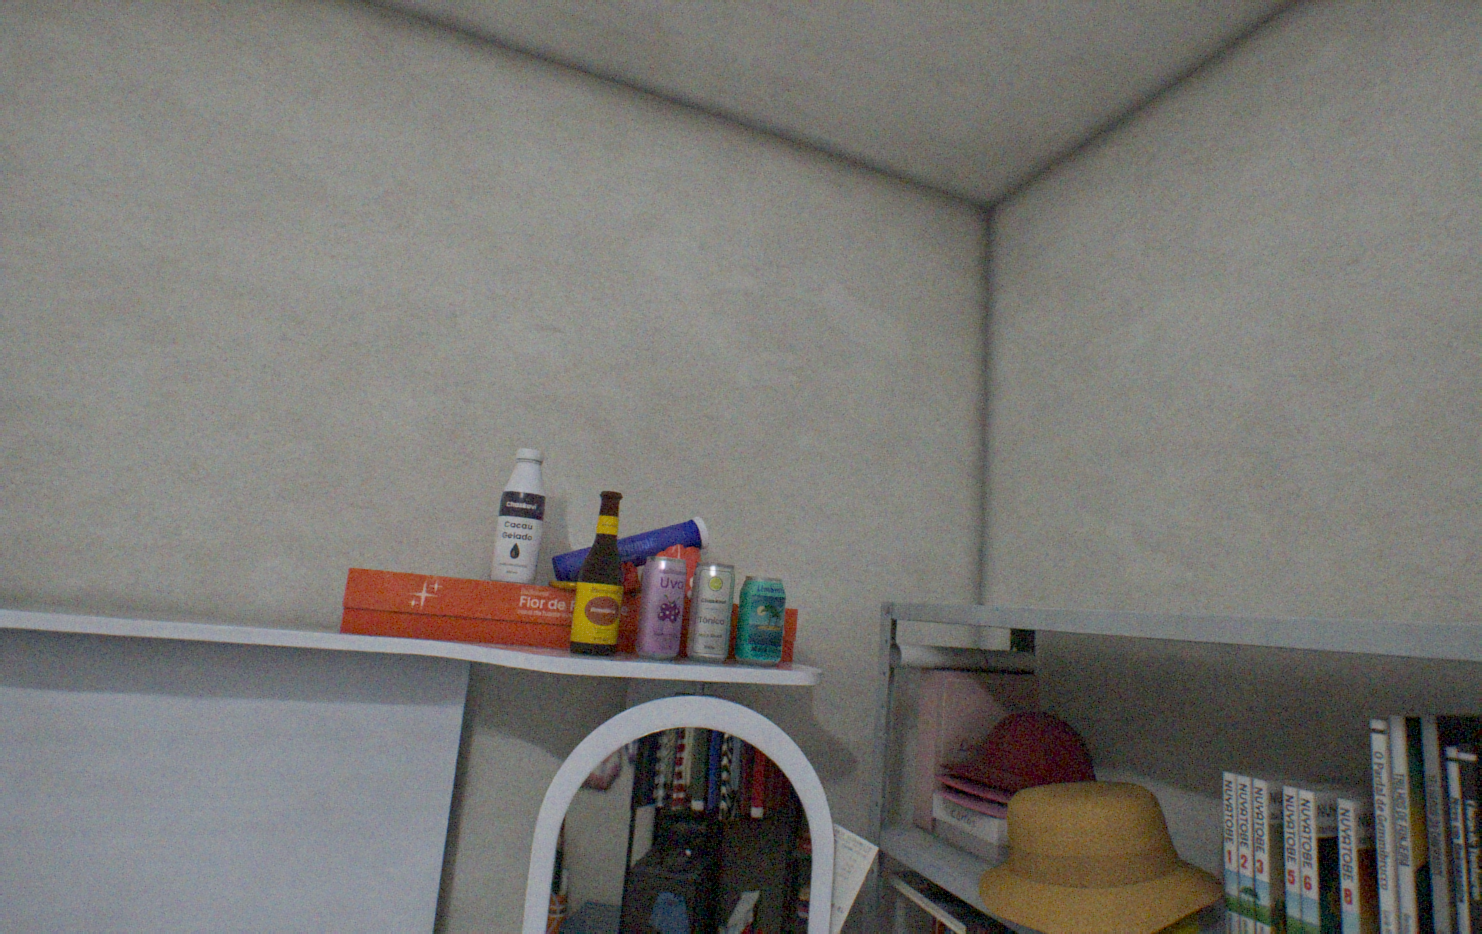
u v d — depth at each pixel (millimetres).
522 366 1226
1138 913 750
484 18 1231
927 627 1453
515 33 1261
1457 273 828
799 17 1177
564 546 1209
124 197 1040
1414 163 885
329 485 1090
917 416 1518
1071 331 1387
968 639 1486
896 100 1351
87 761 893
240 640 854
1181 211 1195
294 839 964
